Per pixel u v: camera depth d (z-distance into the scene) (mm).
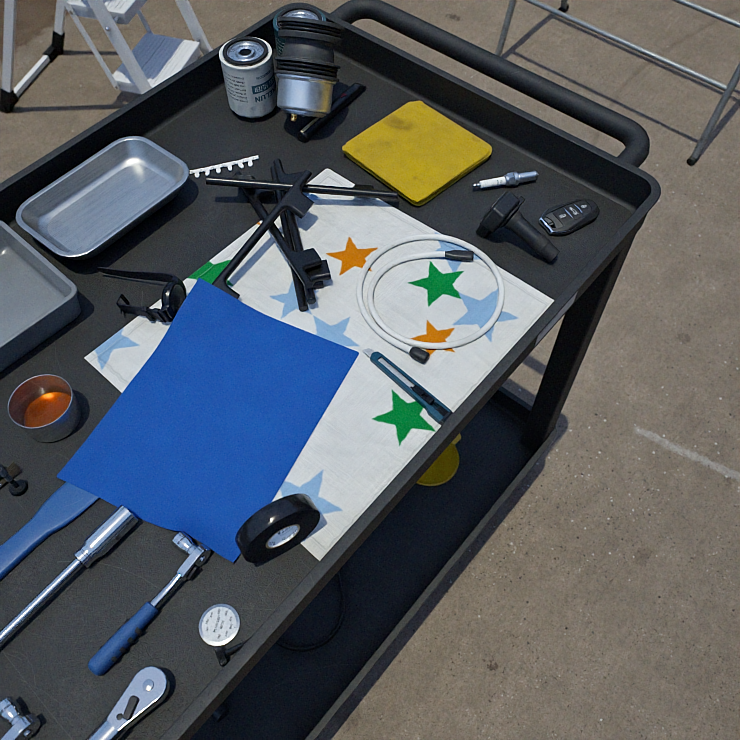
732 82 2019
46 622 694
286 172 1024
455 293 906
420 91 1106
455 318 885
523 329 876
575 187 1007
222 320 876
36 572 719
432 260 935
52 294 902
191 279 919
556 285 914
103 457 784
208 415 812
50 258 939
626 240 941
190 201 993
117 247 949
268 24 1134
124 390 830
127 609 700
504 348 862
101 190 985
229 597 706
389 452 789
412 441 796
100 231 945
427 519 1425
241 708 1243
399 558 1383
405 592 1349
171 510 753
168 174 996
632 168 952
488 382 776
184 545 715
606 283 1048
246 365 848
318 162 1035
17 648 681
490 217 915
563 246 949
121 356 856
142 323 882
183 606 702
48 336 864
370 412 815
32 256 892
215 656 677
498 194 1000
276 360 852
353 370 845
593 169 988
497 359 853
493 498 1448
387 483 769
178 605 702
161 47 2233
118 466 779
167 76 2157
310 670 1276
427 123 1055
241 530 673
